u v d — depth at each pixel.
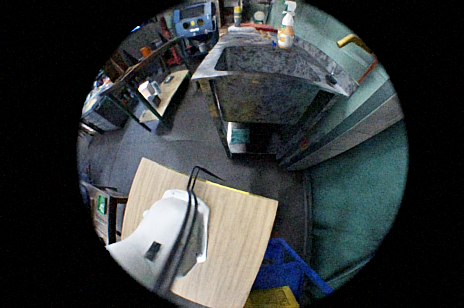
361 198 0.368
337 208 0.546
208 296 0.131
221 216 0.223
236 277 0.162
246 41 0.427
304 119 0.627
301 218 0.864
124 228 0.182
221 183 0.996
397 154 0.192
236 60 0.457
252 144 0.938
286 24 0.304
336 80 0.271
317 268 0.511
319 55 0.337
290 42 0.349
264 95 0.345
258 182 1.002
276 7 0.579
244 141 0.933
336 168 0.614
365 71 0.151
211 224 0.215
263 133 0.981
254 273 0.167
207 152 1.111
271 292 0.277
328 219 0.609
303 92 0.310
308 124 0.488
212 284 0.150
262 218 0.222
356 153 0.438
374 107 0.168
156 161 1.065
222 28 1.291
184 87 1.572
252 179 1.012
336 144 0.421
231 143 0.940
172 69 1.962
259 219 0.221
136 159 1.068
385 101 0.128
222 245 0.197
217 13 1.173
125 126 1.296
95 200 0.399
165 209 0.163
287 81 0.264
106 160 1.046
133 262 0.056
